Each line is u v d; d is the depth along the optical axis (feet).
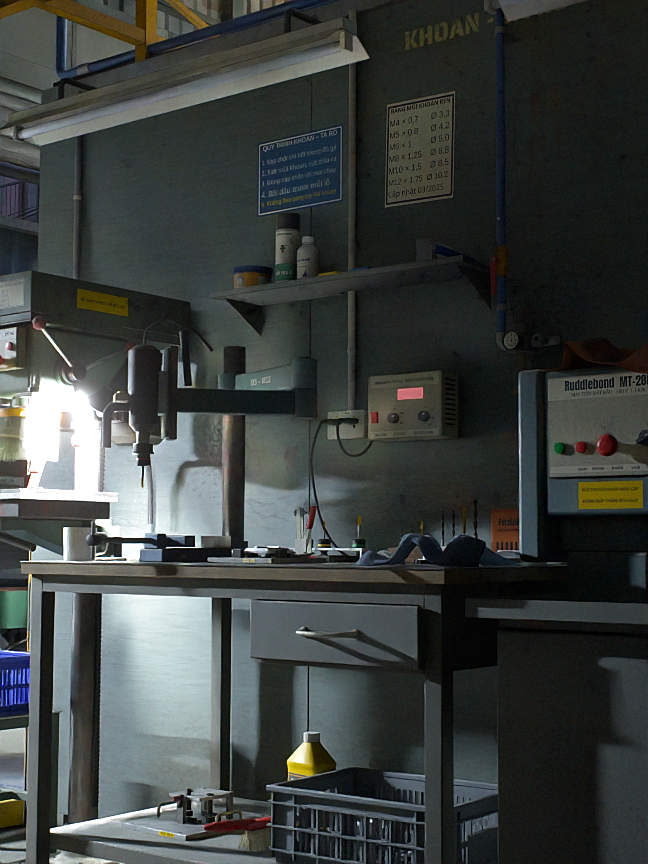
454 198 11.343
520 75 11.031
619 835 7.836
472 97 11.301
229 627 12.332
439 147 11.461
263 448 12.442
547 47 10.894
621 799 7.843
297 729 11.984
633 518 8.478
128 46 24.684
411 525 10.890
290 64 11.225
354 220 11.916
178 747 12.840
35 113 13.059
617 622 7.754
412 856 9.039
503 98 10.871
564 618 7.960
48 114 12.741
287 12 11.267
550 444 8.666
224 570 9.460
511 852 8.256
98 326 12.097
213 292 12.167
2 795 13.022
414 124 11.635
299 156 12.401
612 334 10.376
